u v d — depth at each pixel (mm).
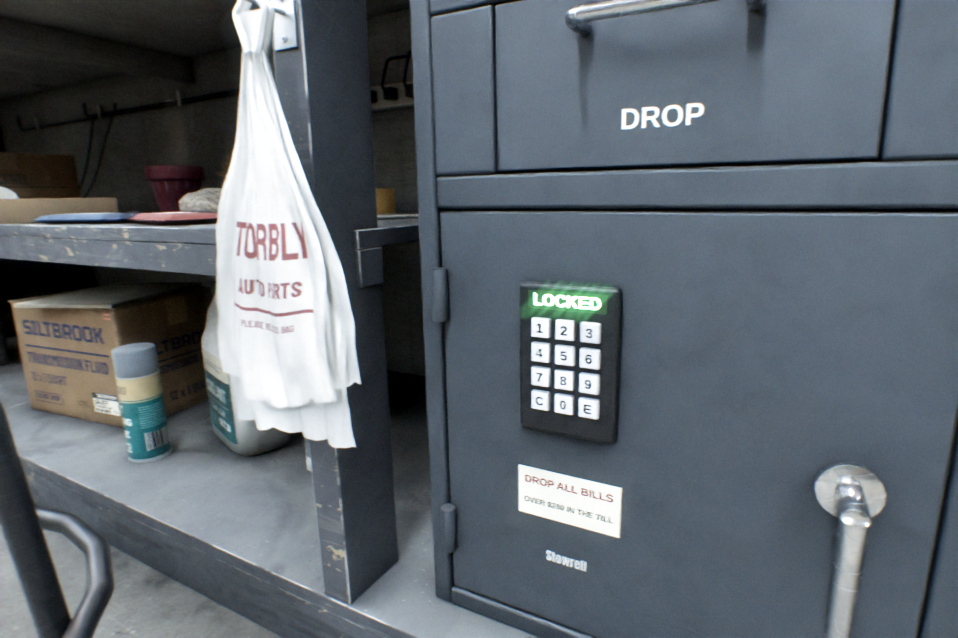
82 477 881
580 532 500
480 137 470
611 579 494
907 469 366
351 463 576
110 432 1055
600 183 428
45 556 383
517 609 556
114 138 1817
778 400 398
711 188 390
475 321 511
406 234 619
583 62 416
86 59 1324
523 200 462
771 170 370
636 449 459
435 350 537
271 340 516
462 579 582
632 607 489
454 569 585
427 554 681
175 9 1162
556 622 538
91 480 871
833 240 362
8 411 1169
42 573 381
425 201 509
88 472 898
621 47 401
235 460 935
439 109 484
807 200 363
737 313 400
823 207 361
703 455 432
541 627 541
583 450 483
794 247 374
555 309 458
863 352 366
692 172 394
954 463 354
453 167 488
